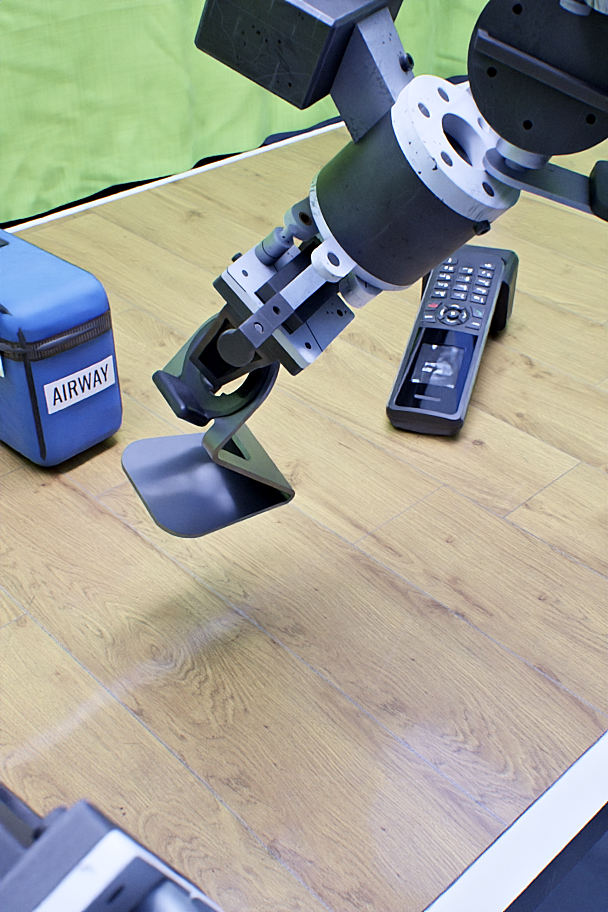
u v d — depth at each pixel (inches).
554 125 12.91
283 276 14.82
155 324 31.85
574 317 32.26
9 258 24.68
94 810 5.07
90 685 20.19
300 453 26.41
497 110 13.11
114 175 41.01
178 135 41.41
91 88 38.56
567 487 25.30
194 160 42.92
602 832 18.98
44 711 19.67
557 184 14.06
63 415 24.72
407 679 20.33
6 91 35.94
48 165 38.38
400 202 13.98
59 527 24.03
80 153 39.20
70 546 23.50
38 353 23.40
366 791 18.24
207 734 19.24
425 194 13.77
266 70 13.60
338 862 17.13
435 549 23.44
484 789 18.28
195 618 21.66
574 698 19.95
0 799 7.25
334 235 14.73
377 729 19.34
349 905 16.53
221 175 41.81
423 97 14.03
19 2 34.95
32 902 4.85
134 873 5.11
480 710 19.71
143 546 23.50
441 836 17.53
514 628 21.45
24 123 36.90
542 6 12.24
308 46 13.17
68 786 18.32
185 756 18.84
